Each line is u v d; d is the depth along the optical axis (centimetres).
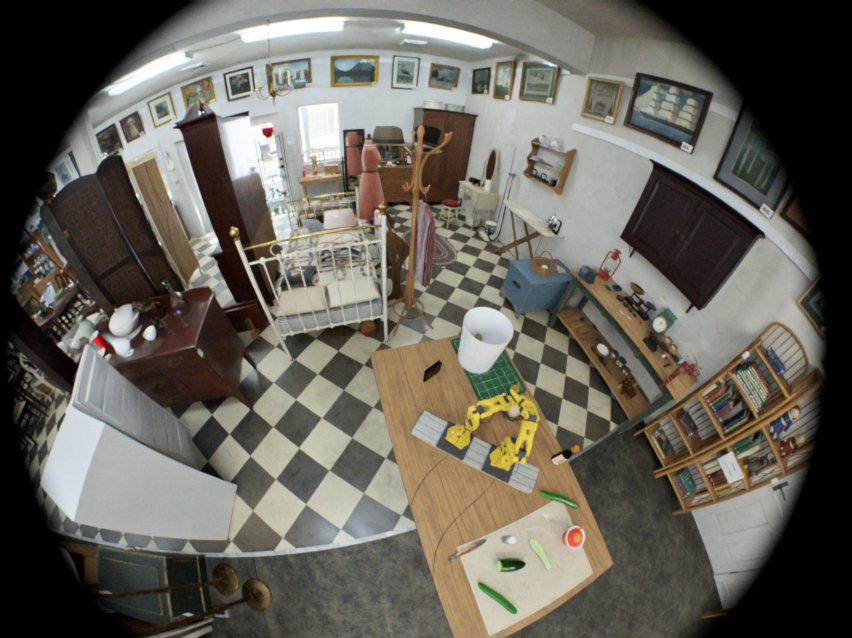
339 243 221.6
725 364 110.5
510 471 96.3
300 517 137.7
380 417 191.9
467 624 59.0
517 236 355.4
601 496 153.1
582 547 76.2
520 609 61.7
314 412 188.9
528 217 278.3
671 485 150.4
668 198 118.5
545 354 245.4
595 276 199.8
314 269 219.6
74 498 28.5
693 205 100.5
